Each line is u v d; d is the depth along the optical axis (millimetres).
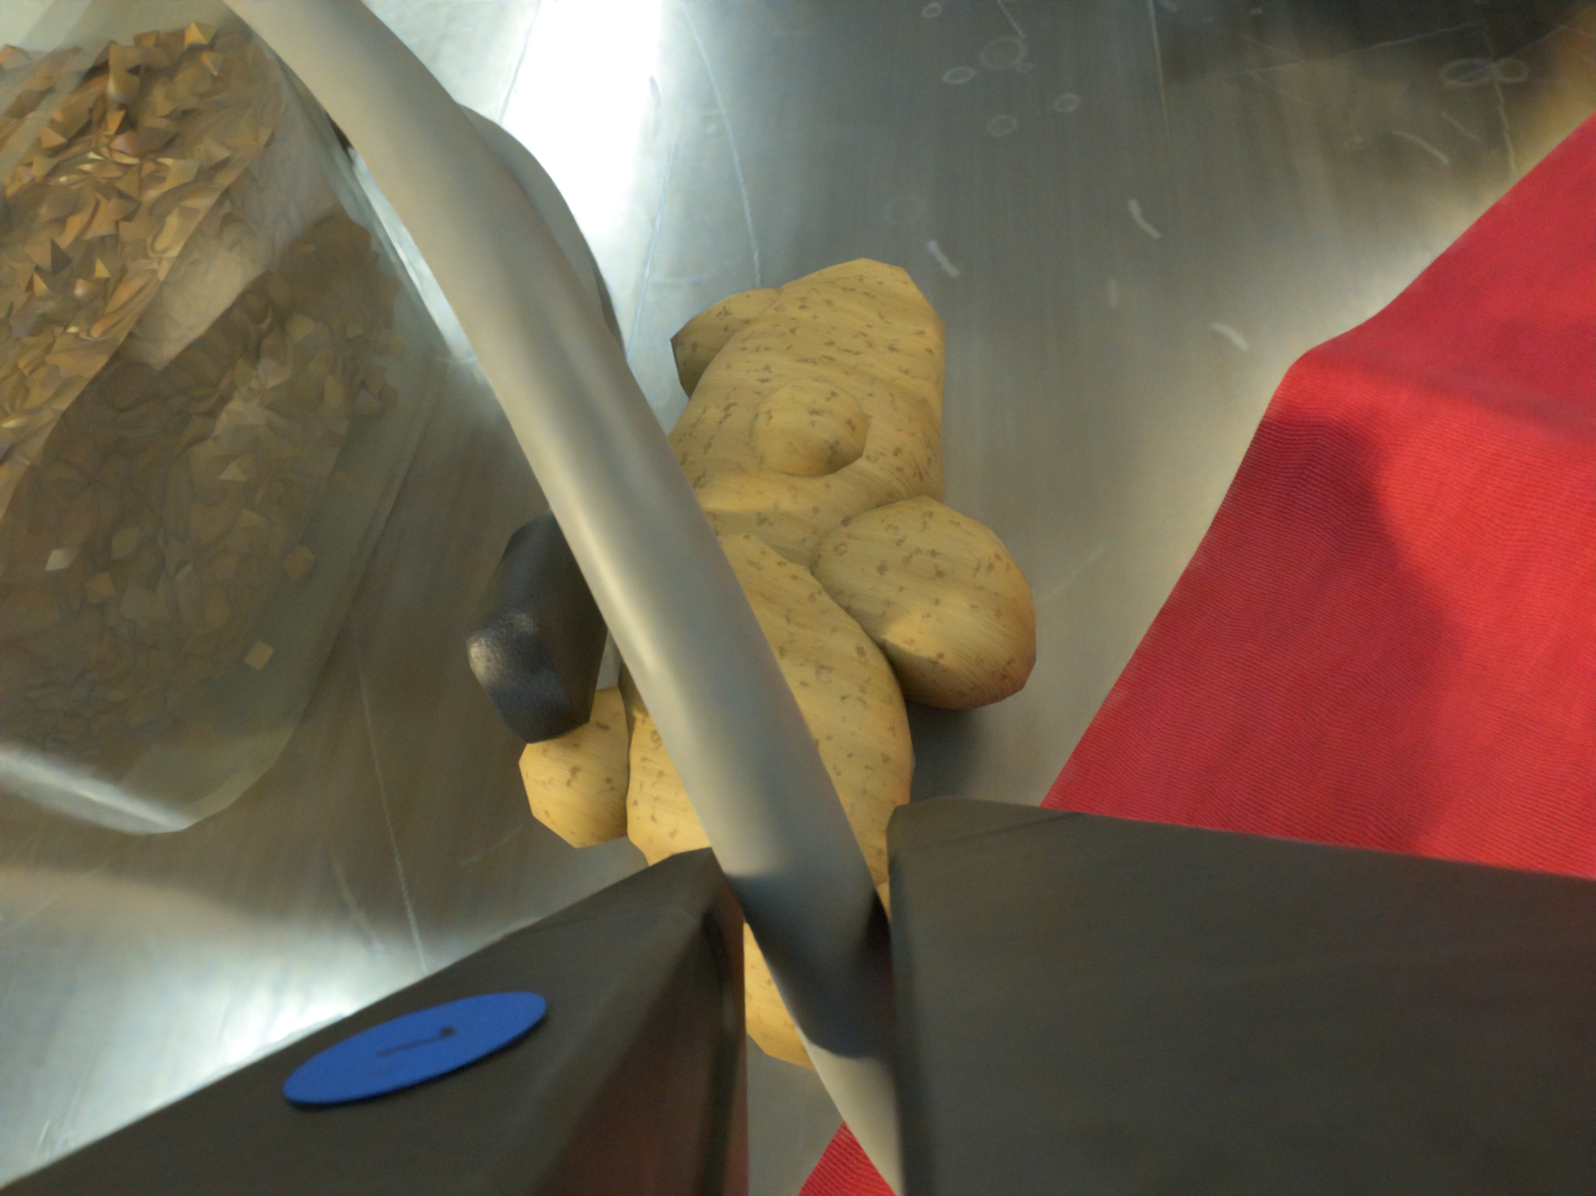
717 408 124
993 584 110
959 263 163
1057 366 148
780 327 129
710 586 57
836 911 57
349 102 72
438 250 63
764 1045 99
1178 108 168
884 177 176
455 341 182
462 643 149
